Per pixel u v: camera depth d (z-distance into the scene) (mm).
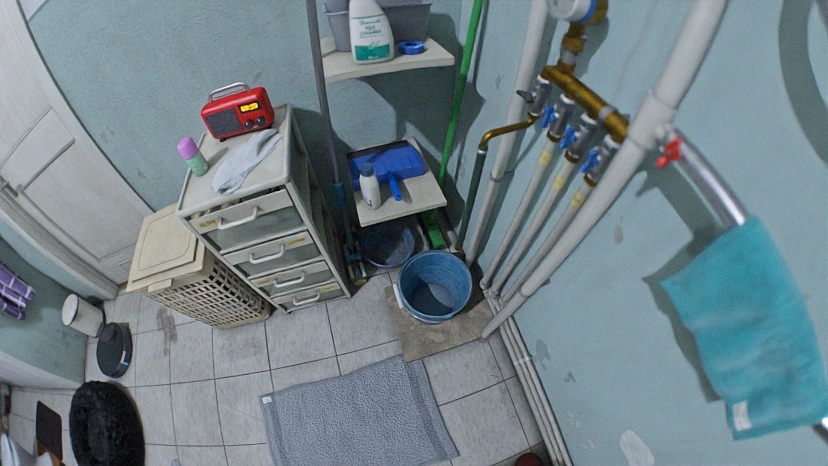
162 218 720
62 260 699
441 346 1014
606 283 459
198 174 565
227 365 973
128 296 1108
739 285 144
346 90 782
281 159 588
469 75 758
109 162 569
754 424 96
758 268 122
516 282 714
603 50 310
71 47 243
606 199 332
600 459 490
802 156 80
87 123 433
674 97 184
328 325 1097
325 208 1120
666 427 299
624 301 416
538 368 800
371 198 781
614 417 450
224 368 964
